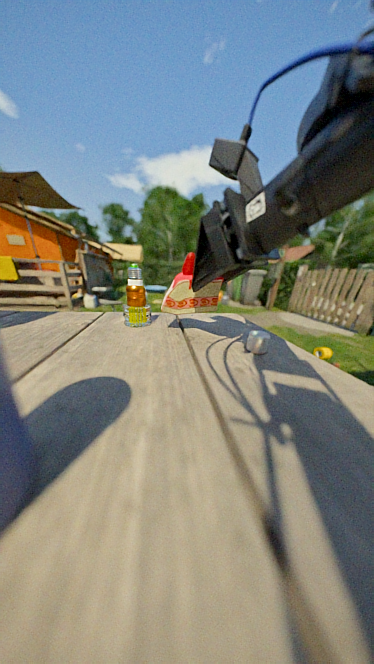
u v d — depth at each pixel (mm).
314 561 66
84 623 52
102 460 96
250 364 211
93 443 105
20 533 68
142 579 60
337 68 122
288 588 68
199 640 50
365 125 103
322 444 113
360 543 71
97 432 112
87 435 109
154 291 6408
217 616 54
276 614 55
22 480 73
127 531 70
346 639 52
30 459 80
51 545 66
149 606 55
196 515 76
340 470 98
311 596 59
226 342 276
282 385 173
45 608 53
